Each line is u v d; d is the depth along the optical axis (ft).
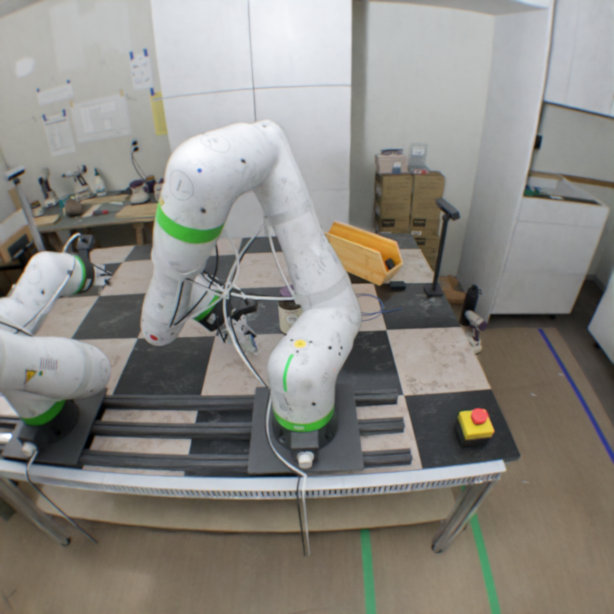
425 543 4.286
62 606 3.429
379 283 4.575
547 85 5.401
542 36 4.248
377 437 2.903
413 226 7.833
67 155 7.176
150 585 3.827
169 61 4.547
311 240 2.490
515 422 5.691
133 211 6.405
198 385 3.359
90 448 2.779
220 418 3.068
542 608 3.413
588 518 4.237
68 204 6.408
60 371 1.972
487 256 7.293
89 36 5.632
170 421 3.033
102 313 4.261
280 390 2.354
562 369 6.565
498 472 2.605
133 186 6.579
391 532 4.437
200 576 3.977
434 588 3.818
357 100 6.727
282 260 5.119
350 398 3.072
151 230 6.730
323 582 3.957
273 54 4.564
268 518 3.894
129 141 7.111
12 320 2.221
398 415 3.066
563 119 6.639
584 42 4.789
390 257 4.730
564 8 4.470
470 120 6.864
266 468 2.573
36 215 6.847
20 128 6.638
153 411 3.113
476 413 2.727
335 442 2.741
